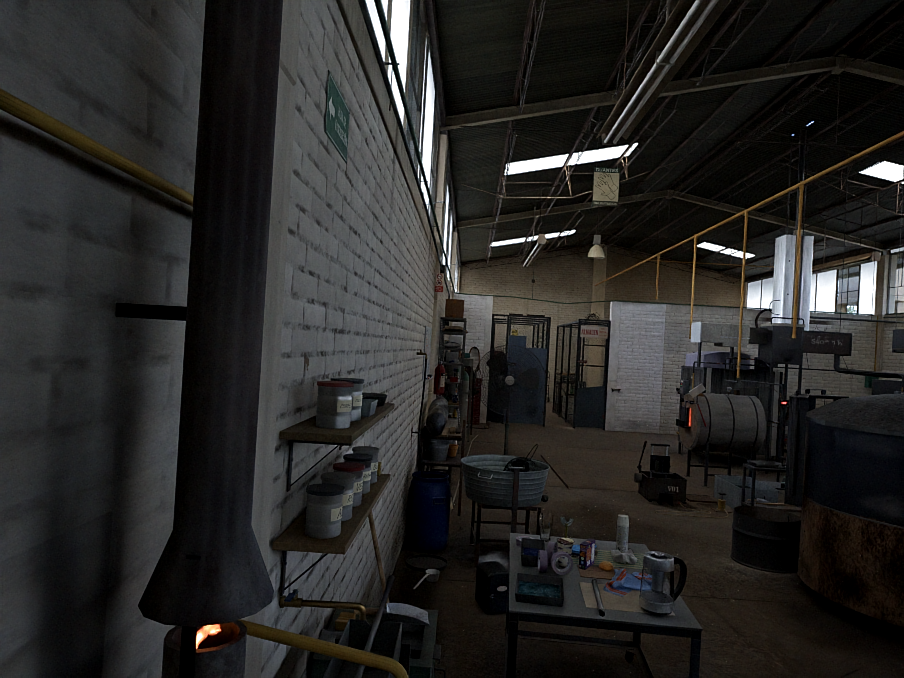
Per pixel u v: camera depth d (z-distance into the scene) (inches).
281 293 57.87
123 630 37.54
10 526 27.51
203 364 32.61
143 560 39.21
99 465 33.87
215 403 32.60
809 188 510.00
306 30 68.06
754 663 149.30
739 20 270.75
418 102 211.74
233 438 33.06
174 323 41.52
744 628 168.68
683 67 312.72
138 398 37.52
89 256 31.96
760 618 175.92
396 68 115.52
